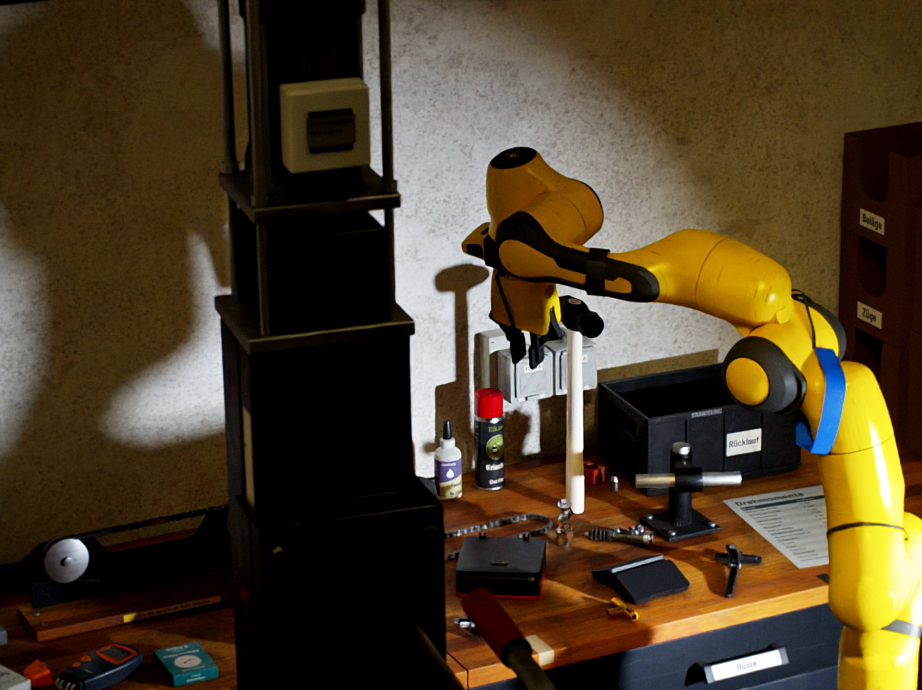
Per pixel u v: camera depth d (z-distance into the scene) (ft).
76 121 13.585
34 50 13.373
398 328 6.370
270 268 6.250
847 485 11.831
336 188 6.270
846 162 15.499
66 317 13.885
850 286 15.684
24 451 14.003
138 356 14.137
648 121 15.125
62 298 13.843
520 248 12.221
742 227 15.626
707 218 15.497
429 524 6.411
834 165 15.794
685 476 13.918
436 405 15.054
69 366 13.975
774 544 14.159
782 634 13.761
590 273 12.090
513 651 5.708
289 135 6.108
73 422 14.080
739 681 13.726
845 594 11.750
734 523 14.436
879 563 11.759
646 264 12.021
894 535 11.831
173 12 13.643
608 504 14.714
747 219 15.625
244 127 14.018
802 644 13.842
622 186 15.176
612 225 15.224
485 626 5.824
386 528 6.386
